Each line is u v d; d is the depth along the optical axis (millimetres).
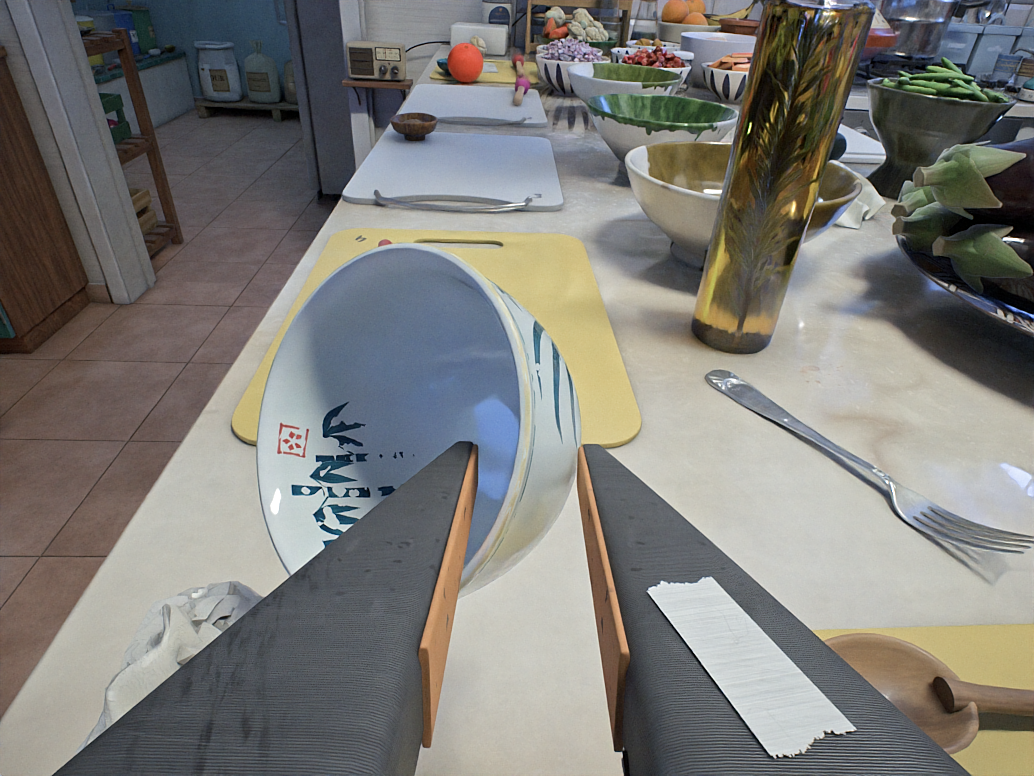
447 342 190
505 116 1063
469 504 129
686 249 579
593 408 389
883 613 280
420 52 1982
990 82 1733
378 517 110
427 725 81
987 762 224
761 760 61
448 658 252
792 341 482
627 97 882
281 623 80
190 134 4475
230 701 67
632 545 102
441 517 110
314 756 61
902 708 235
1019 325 427
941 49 1882
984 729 234
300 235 3038
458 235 615
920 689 237
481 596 277
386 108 2072
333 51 3020
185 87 4989
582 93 1048
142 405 1883
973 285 477
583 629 266
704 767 60
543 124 1044
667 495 335
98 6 4639
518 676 247
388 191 705
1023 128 1560
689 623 81
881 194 816
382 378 192
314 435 180
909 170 798
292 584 89
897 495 337
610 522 110
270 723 64
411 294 172
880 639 245
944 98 706
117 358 2084
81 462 1669
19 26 1861
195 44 4678
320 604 85
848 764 61
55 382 1956
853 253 642
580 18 1577
